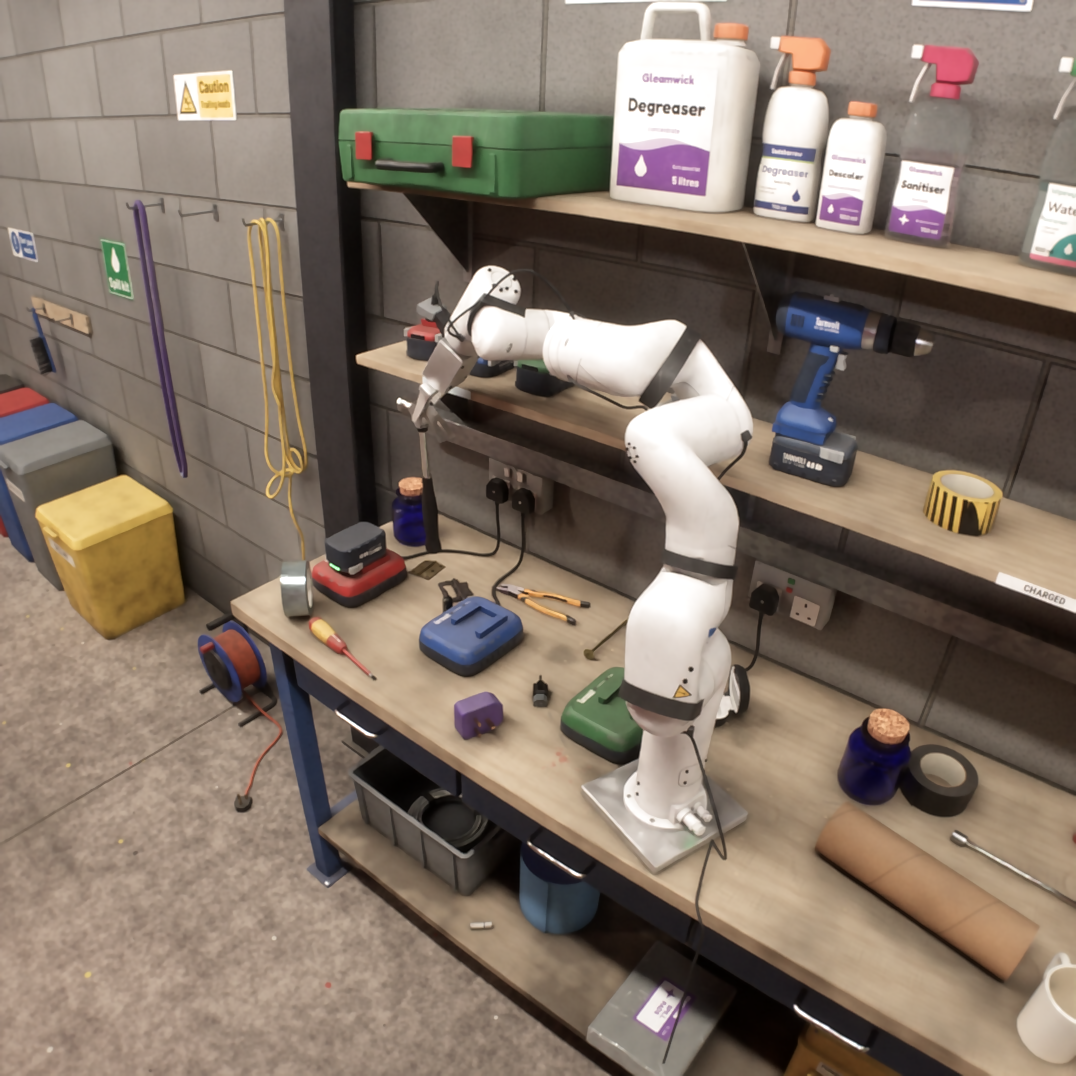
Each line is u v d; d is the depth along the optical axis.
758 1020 1.524
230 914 1.915
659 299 1.351
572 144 1.146
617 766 1.252
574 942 1.681
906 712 1.349
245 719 2.523
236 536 2.710
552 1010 1.539
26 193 2.863
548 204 1.132
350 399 1.808
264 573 2.676
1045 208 0.860
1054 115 0.884
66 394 3.326
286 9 1.459
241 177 1.944
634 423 0.893
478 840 1.897
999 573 0.926
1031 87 0.887
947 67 0.872
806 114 0.989
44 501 2.909
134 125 2.179
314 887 2.009
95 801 2.193
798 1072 1.353
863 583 1.269
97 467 3.046
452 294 1.645
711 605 0.910
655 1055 1.405
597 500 1.617
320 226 1.643
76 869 1.983
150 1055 1.579
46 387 3.474
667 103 1.032
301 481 2.296
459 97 1.436
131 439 3.012
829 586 1.312
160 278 2.400
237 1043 1.625
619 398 1.373
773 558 1.362
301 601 1.499
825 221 1.014
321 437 1.933
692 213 1.062
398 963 1.835
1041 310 0.984
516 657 1.482
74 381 3.205
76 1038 1.591
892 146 1.021
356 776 1.863
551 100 1.321
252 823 2.178
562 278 1.459
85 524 2.702
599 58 1.234
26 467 2.805
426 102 1.488
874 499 1.080
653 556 1.581
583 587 1.693
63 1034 1.595
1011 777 1.233
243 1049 1.615
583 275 1.428
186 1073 1.554
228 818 2.186
